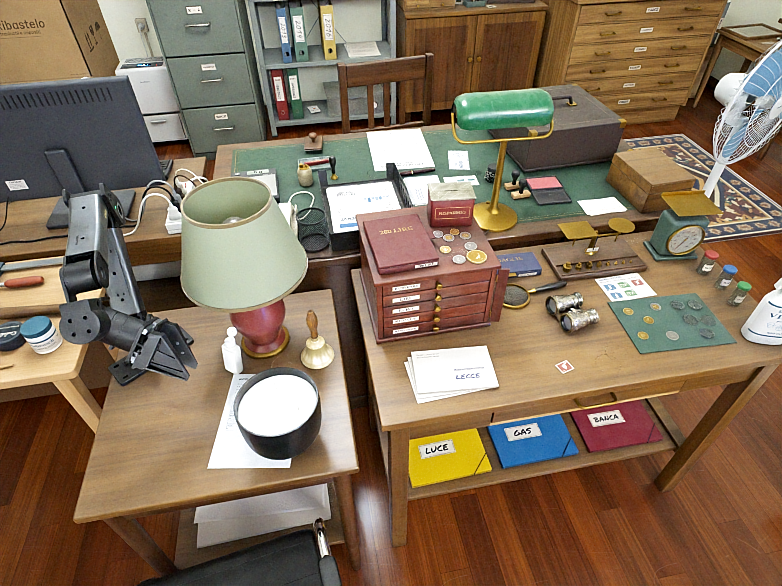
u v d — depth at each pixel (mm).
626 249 1392
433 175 1677
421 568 1496
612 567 1494
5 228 1549
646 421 1593
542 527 1580
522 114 1277
